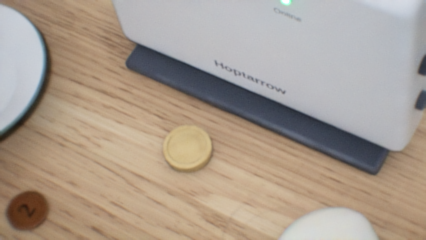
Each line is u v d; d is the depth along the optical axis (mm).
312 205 572
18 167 606
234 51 566
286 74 556
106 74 632
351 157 575
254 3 511
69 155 606
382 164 579
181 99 616
